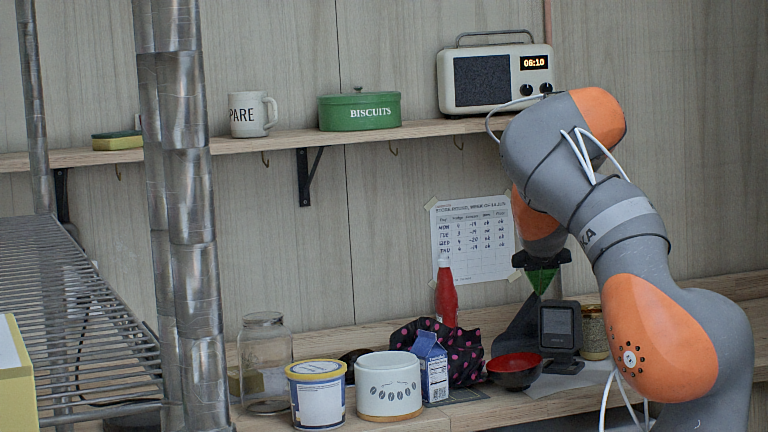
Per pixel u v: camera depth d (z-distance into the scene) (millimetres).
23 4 1620
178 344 668
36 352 878
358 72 2789
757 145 3166
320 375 2279
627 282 1944
